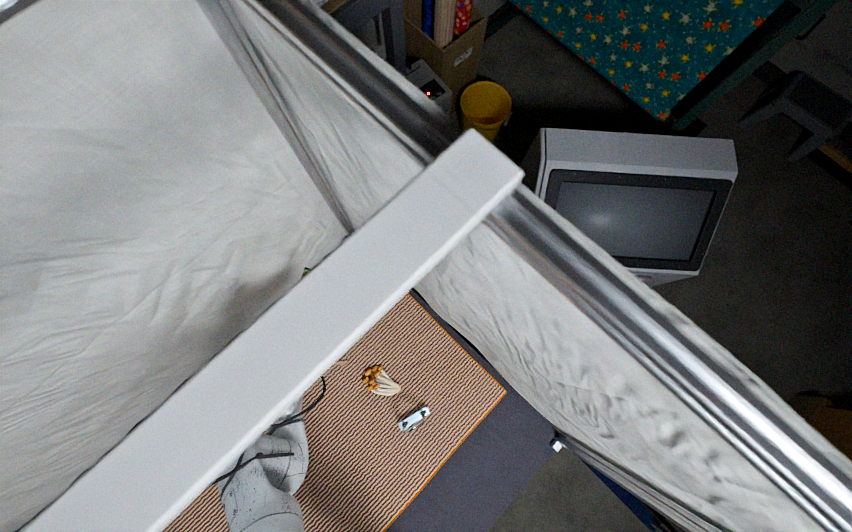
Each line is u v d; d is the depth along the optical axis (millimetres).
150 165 371
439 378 851
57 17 243
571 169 1157
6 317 377
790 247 1899
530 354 465
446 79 1690
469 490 799
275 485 404
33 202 313
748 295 1834
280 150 502
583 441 675
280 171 532
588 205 1199
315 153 523
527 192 175
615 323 162
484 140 162
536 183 1181
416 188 156
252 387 136
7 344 401
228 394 135
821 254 1894
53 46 251
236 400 134
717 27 1101
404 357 859
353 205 637
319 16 202
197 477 128
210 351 814
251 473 373
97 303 455
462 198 155
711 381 160
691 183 1153
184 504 133
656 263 1263
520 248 181
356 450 811
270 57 334
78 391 563
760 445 150
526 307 321
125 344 562
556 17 1438
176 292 563
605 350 262
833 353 1777
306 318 142
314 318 142
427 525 781
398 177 317
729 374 157
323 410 828
